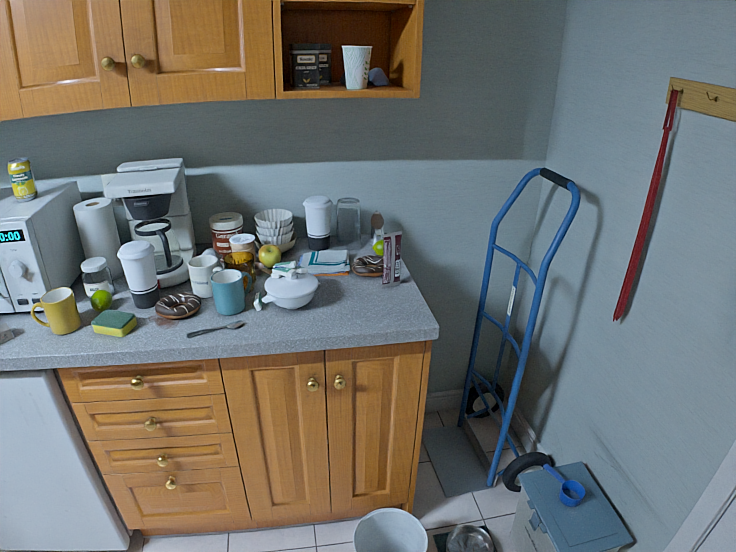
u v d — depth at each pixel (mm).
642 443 1218
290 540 1535
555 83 1527
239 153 1464
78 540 1349
